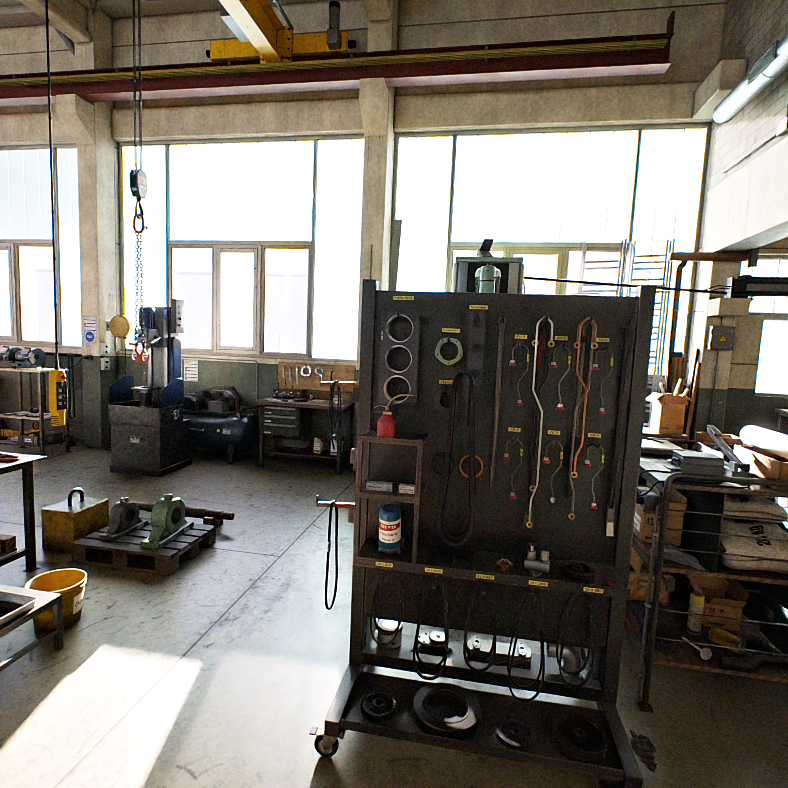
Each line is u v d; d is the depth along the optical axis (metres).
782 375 5.897
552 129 6.076
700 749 2.136
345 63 5.688
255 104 6.593
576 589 1.867
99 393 7.091
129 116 6.933
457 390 2.117
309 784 1.888
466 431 2.127
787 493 2.189
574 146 6.068
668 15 5.667
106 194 6.974
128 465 5.928
